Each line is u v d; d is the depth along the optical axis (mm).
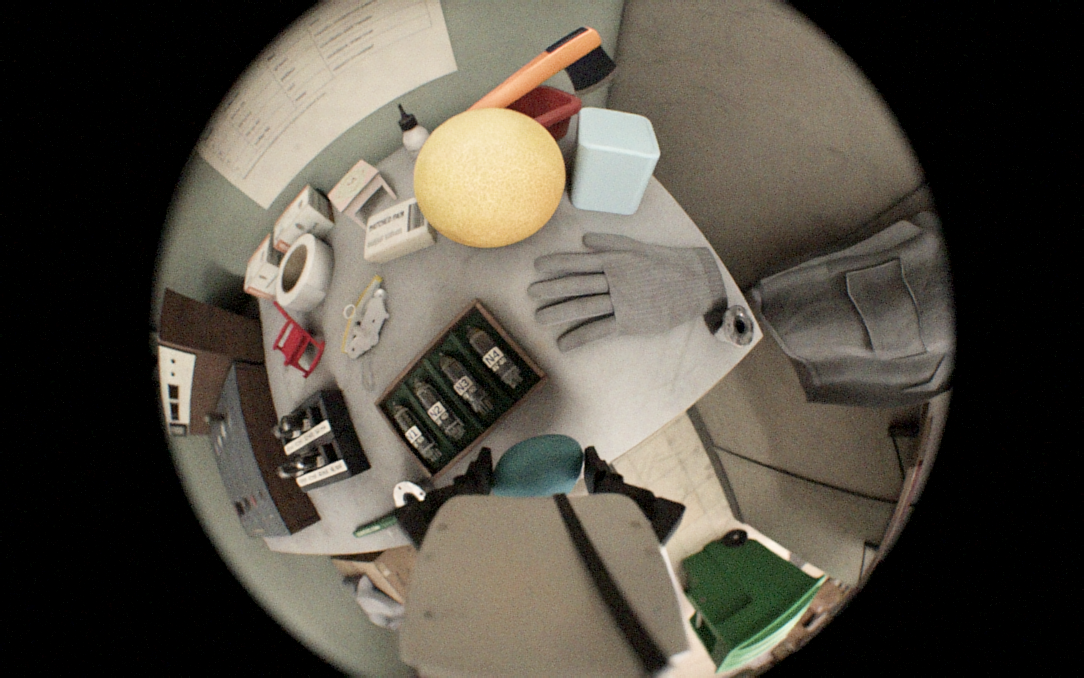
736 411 640
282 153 146
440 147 143
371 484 223
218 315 134
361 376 248
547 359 254
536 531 78
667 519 95
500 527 79
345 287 269
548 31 210
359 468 205
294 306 228
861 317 136
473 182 154
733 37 94
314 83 93
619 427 242
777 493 497
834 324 185
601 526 81
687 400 246
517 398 239
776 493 502
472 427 233
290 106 91
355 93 164
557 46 151
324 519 201
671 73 245
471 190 158
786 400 408
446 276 270
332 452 202
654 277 247
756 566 495
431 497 108
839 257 157
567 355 255
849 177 103
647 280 247
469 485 121
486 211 173
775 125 167
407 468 230
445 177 152
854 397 167
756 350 468
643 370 252
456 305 264
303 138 159
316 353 252
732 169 299
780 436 454
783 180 219
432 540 67
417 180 164
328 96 133
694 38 145
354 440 224
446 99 281
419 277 270
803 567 647
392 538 208
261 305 265
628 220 284
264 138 92
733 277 447
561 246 276
